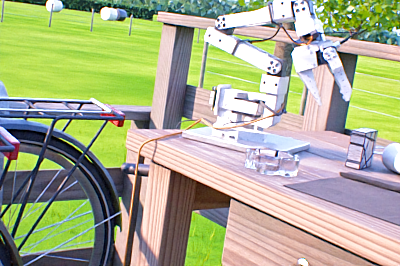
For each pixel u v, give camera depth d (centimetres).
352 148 103.9
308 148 115.4
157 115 195.7
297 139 124.6
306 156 109.0
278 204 82.8
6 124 147.1
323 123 145.9
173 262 110.4
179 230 109.7
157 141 103.6
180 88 194.5
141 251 112.0
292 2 105.7
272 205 83.6
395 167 103.7
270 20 106.6
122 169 151.8
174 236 109.3
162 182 107.4
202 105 190.0
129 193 207.3
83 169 164.0
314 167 100.9
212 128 115.7
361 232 72.8
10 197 187.5
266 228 88.6
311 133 135.0
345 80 105.1
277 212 82.9
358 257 76.8
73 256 205.1
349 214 76.6
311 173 96.3
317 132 137.6
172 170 105.9
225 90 112.1
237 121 112.6
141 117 198.1
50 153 157.4
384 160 106.3
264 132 119.6
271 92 107.3
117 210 177.7
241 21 108.2
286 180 89.3
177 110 195.7
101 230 174.6
